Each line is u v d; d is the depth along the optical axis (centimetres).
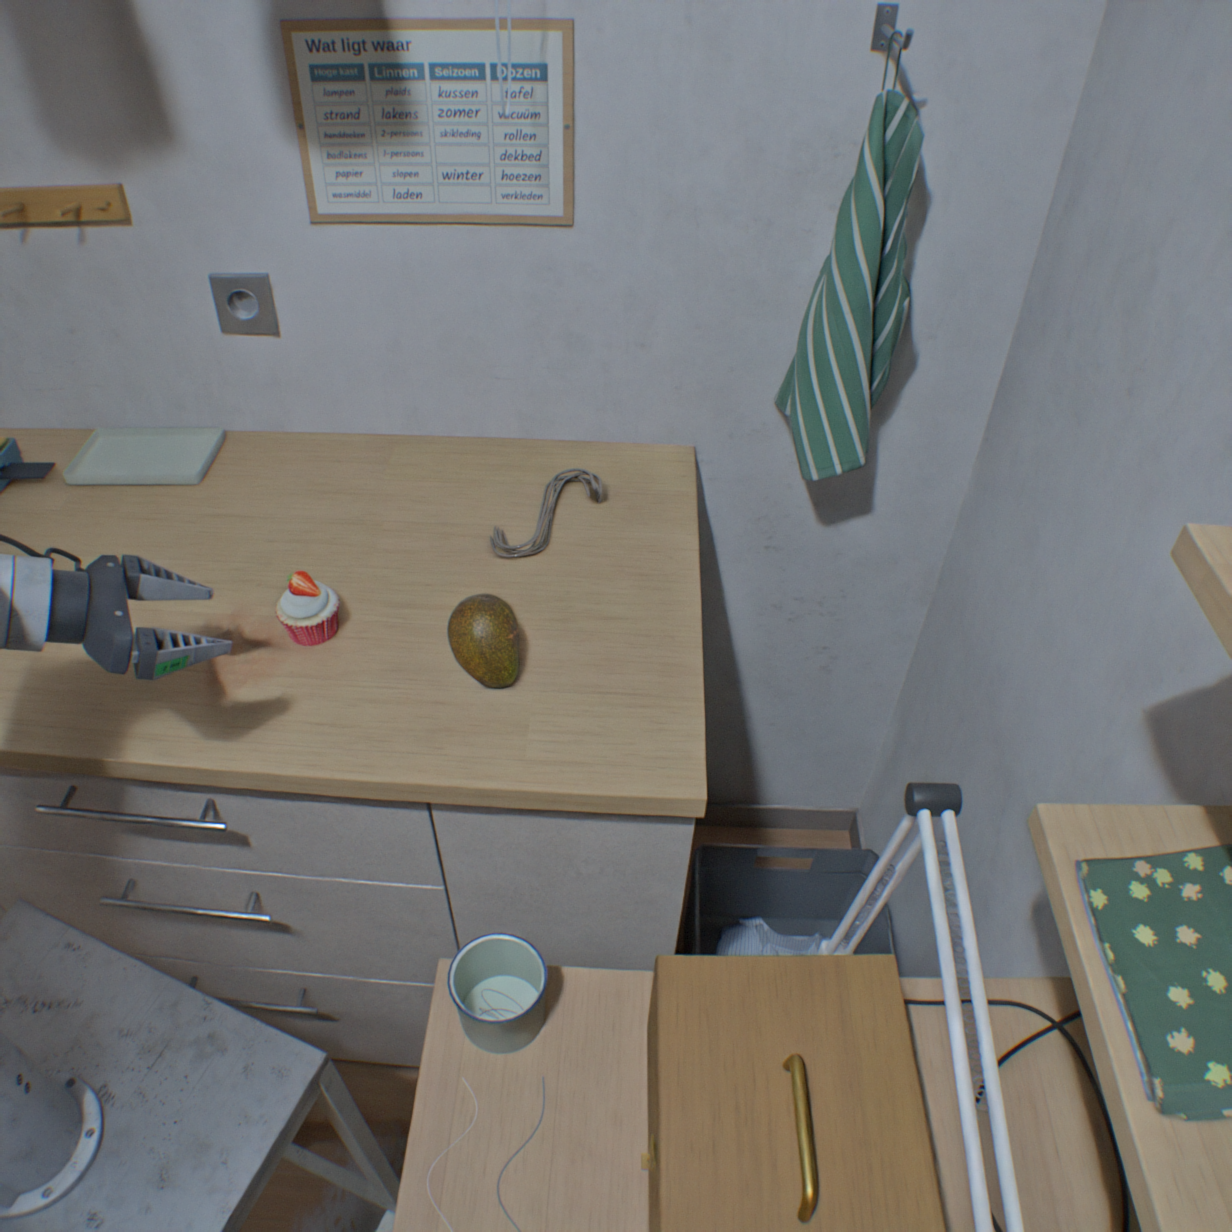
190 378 127.0
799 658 158.8
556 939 111.0
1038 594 107.5
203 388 128.1
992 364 120.1
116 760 88.4
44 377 127.4
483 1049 83.3
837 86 98.2
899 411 125.9
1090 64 94.1
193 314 120.3
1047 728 103.1
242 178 107.8
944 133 100.8
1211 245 73.0
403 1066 153.1
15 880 110.9
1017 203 105.5
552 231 111.5
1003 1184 43.8
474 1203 73.6
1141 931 53.1
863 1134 64.7
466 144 104.0
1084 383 96.8
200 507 118.6
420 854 99.7
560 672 98.7
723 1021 71.3
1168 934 52.9
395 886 104.6
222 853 102.3
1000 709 117.4
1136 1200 45.3
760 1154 63.7
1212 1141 45.9
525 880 102.1
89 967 88.3
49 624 69.7
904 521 138.4
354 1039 137.1
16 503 119.0
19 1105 67.0
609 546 114.2
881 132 94.1
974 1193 43.5
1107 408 91.6
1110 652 89.5
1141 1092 48.0
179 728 91.6
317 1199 136.4
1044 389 107.2
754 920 169.9
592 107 101.3
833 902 171.3
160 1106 78.8
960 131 100.5
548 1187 74.8
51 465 121.2
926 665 149.2
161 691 95.2
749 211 108.6
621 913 106.0
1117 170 88.9
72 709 92.9
